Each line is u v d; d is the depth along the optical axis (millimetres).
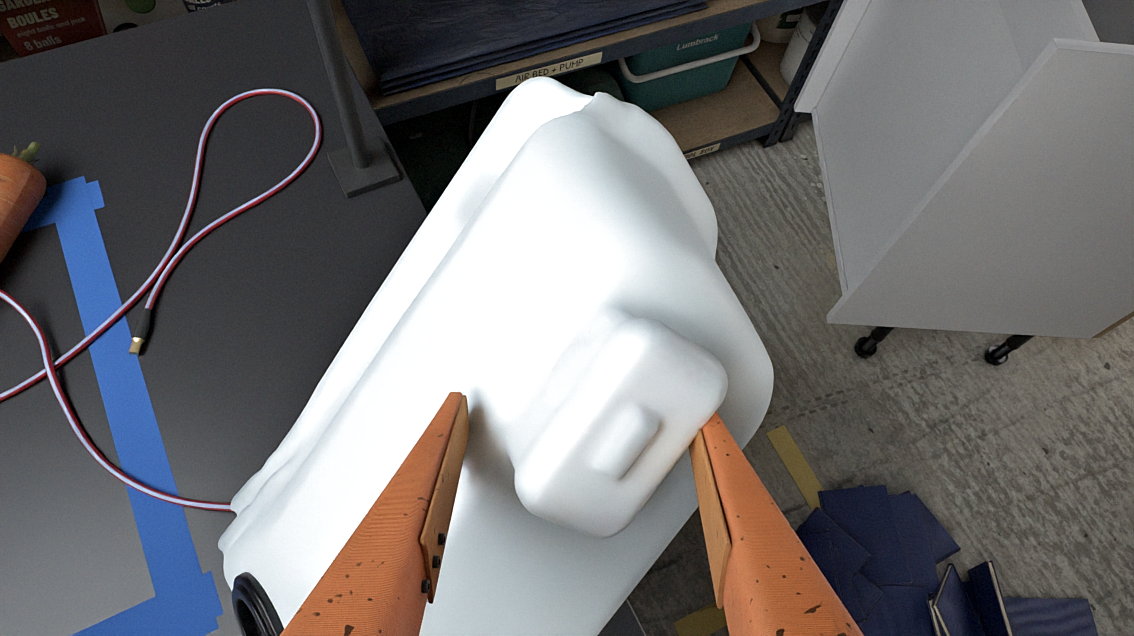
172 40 859
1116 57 874
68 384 655
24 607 569
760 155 1956
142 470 624
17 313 684
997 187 1098
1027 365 1714
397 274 303
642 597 1410
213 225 737
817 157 1968
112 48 846
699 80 1833
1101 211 1142
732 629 141
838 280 1787
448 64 1282
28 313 668
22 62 827
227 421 650
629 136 253
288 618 255
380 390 235
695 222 270
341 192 775
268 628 266
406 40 1281
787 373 1658
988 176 1076
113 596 577
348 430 240
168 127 798
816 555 1349
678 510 221
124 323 686
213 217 749
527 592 216
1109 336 1768
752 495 156
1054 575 1487
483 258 222
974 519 1530
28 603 570
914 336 1728
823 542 1349
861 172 1488
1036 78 907
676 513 222
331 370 314
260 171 780
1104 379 1711
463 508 198
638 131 256
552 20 1332
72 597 575
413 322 236
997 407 1657
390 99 1271
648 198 215
